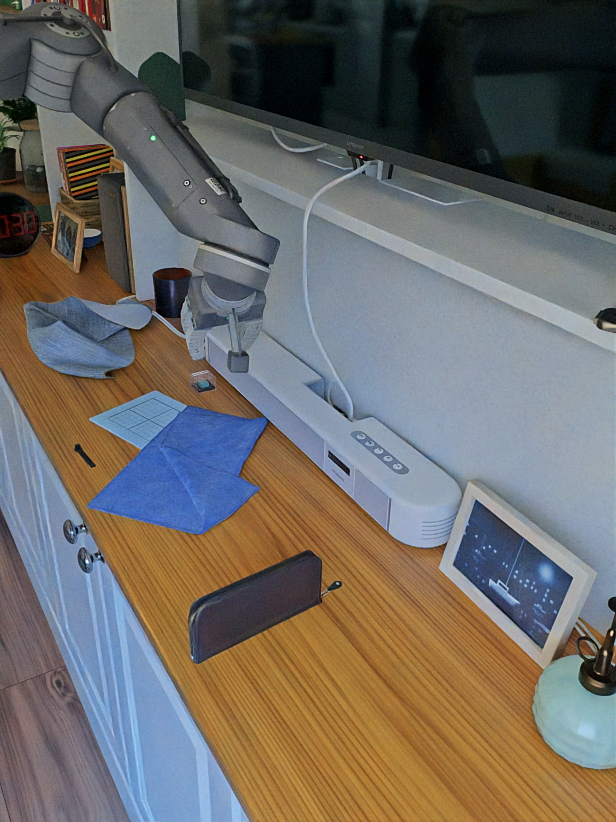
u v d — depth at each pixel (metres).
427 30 0.828
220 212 0.878
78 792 1.468
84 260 1.894
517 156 0.761
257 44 1.142
